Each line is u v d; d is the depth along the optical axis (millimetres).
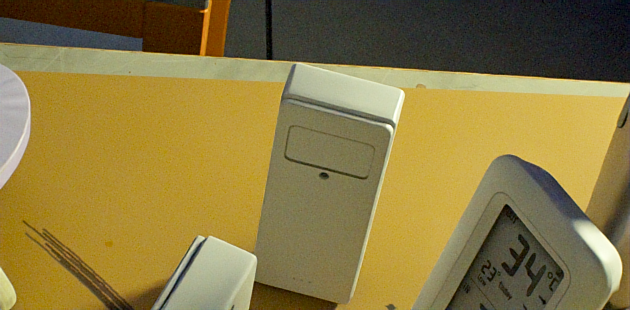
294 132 571
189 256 515
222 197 664
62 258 636
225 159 677
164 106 691
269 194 596
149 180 665
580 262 535
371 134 562
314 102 561
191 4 954
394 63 1925
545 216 545
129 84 696
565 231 540
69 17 974
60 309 621
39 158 665
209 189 666
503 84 723
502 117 710
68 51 705
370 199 586
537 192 548
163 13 962
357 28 1954
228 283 510
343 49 1930
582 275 535
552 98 721
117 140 676
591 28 2002
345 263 616
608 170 606
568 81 729
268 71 711
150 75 702
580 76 1949
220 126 688
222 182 669
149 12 962
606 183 609
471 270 583
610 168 604
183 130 684
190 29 969
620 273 543
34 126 676
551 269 551
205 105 694
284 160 581
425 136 698
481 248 577
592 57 1971
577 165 698
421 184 681
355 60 1921
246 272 514
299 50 1920
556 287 550
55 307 621
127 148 674
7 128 599
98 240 643
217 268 512
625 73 1961
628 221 609
